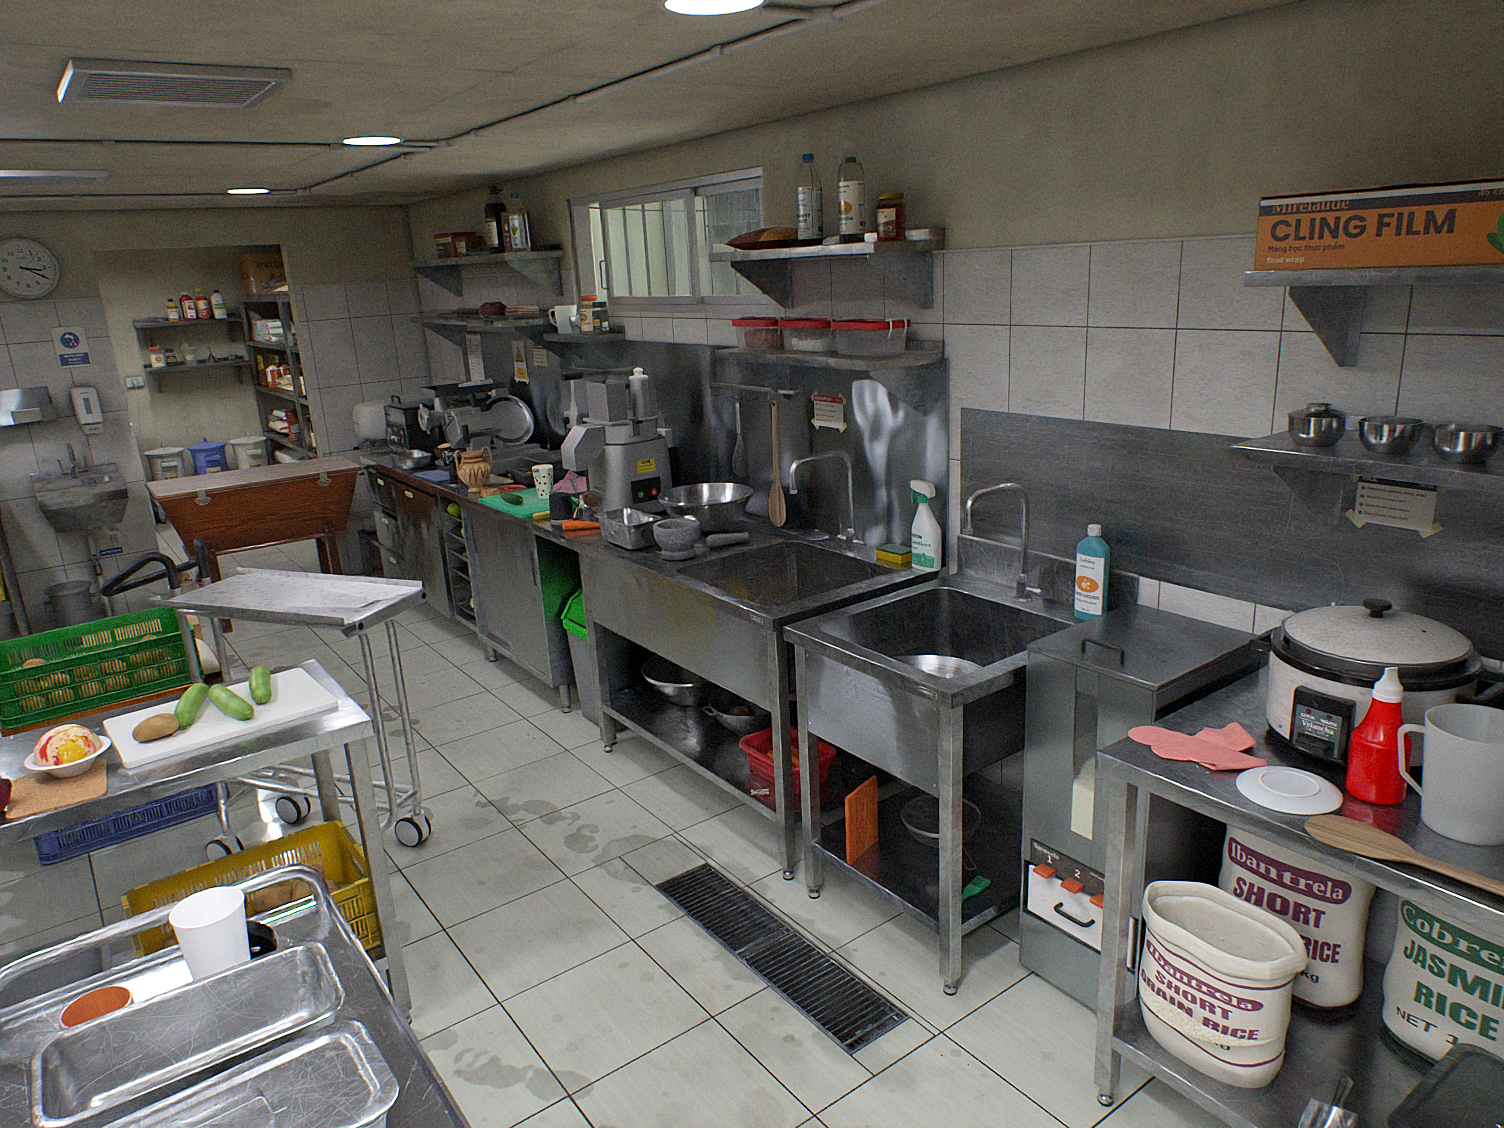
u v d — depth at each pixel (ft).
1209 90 7.429
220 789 11.174
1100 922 7.935
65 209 17.420
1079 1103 7.418
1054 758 7.948
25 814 6.596
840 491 11.681
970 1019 8.283
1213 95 7.413
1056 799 8.022
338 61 6.958
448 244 17.583
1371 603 6.323
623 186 14.092
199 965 4.424
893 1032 8.194
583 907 10.020
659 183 13.424
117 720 7.877
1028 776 8.210
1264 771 6.184
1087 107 8.234
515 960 9.306
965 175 9.357
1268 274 6.407
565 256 15.873
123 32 5.860
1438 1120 5.749
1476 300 6.379
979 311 9.553
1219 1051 6.601
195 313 27.645
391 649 10.175
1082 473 9.011
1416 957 6.685
